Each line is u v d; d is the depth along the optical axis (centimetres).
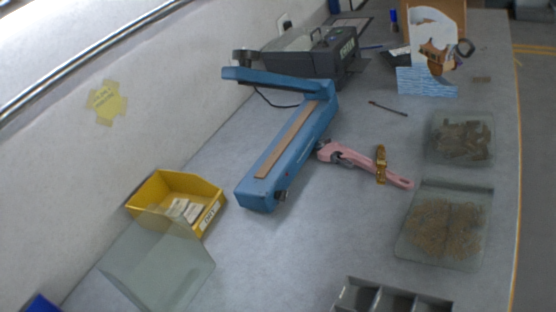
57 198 70.5
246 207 80.2
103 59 76.2
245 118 113.2
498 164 72.8
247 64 69.5
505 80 96.3
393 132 90.4
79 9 68.8
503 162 72.8
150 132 90.9
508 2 326.3
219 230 78.5
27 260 64.9
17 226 62.9
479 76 101.1
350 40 111.3
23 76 61.1
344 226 71.2
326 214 74.9
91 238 78.6
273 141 89.4
